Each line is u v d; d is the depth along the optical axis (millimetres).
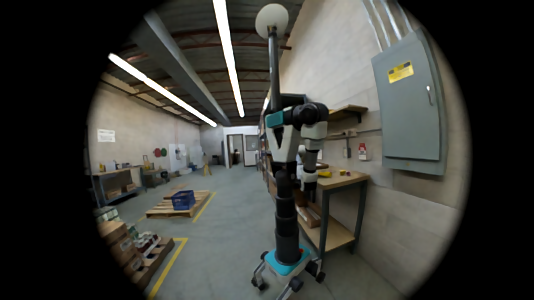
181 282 652
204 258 978
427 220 420
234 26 1723
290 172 606
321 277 710
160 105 4183
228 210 2093
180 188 3256
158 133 4166
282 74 2963
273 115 602
